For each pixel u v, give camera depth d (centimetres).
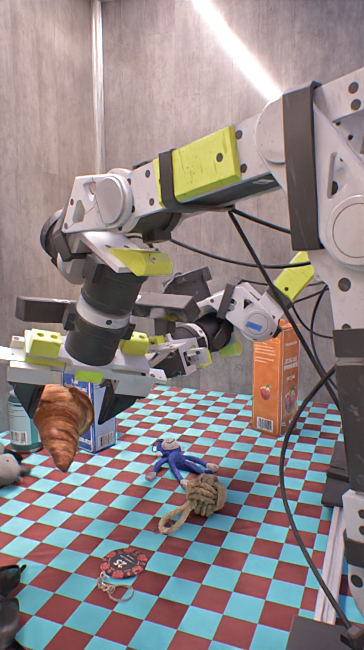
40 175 110.1
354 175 29.1
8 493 78.1
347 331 31.0
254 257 45.5
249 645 48.2
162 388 133.2
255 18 112.3
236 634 49.6
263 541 65.2
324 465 87.0
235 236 121.9
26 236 106.9
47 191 112.7
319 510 72.5
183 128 122.5
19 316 57.0
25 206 106.0
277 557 61.8
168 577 58.3
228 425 106.3
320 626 47.1
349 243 29.5
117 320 51.5
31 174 107.3
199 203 42.6
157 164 40.4
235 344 81.5
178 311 67.3
